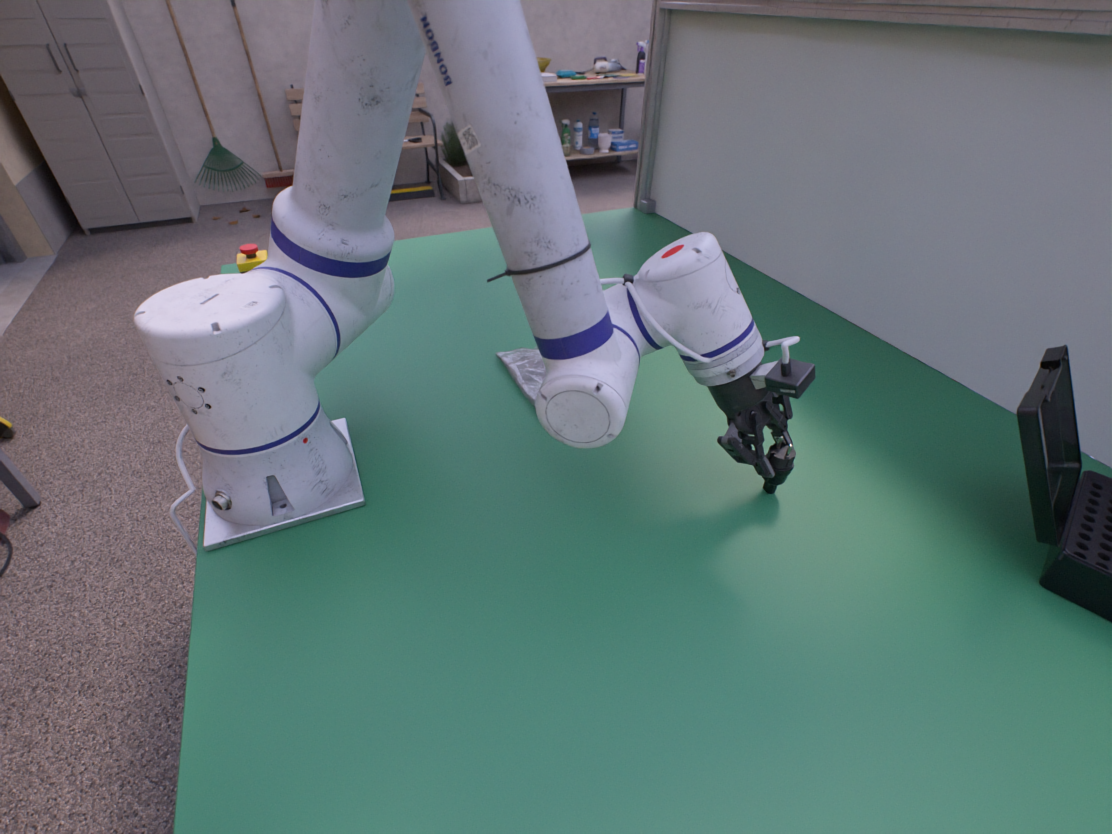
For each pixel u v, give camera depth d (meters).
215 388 0.620
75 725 1.365
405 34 0.562
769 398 0.744
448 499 0.790
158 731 1.356
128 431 2.259
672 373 1.054
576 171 5.504
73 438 2.222
